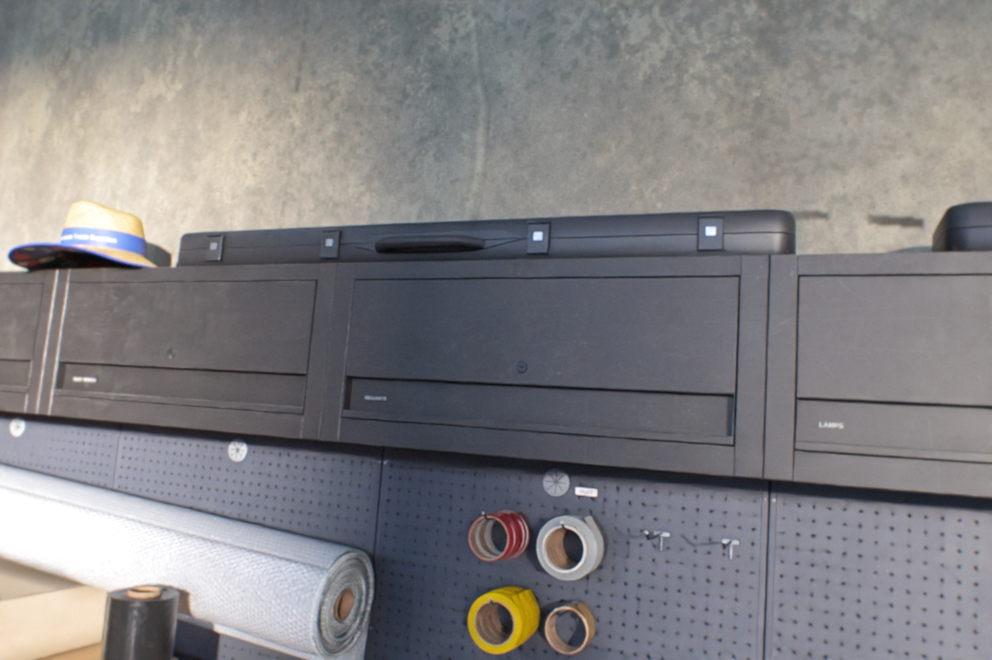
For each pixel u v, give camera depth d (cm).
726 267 119.1
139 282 168.1
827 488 130.6
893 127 137.7
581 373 125.6
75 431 201.4
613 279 125.8
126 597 136.8
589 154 159.8
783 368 113.6
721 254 123.3
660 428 121.6
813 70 144.6
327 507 168.1
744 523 134.9
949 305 106.4
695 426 119.6
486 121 170.5
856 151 139.6
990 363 103.4
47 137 228.5
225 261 162.0
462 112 173.2
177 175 204.8
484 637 138.5
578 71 163.6
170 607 138.7
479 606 138.8
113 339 167.7
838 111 141.8
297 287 150.3
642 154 155.3
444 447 133.1
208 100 204.5
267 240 158.4
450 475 157.9
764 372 114.6
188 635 177.6
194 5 212.2
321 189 185.3
